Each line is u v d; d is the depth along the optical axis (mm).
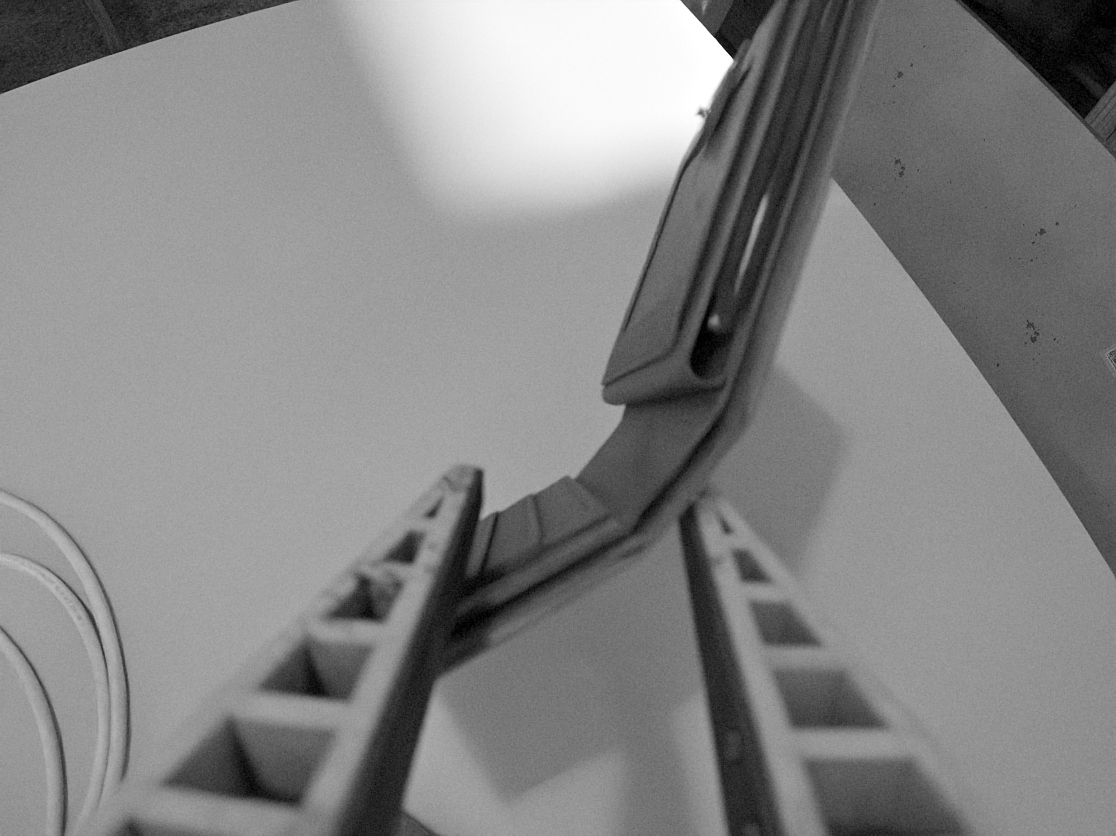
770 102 105
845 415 318
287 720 59
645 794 242
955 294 918
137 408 296
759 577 89
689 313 110
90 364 304
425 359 316
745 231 104
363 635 72
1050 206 768
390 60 407
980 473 309
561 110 395
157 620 257
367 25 422
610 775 245
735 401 98
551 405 310
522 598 99
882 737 59
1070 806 244
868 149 981
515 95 398
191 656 252
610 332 329
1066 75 1059
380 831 58
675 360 108
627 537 99
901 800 58
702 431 102
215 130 374
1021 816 242
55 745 228
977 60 796
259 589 266
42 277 323
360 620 83
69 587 259
